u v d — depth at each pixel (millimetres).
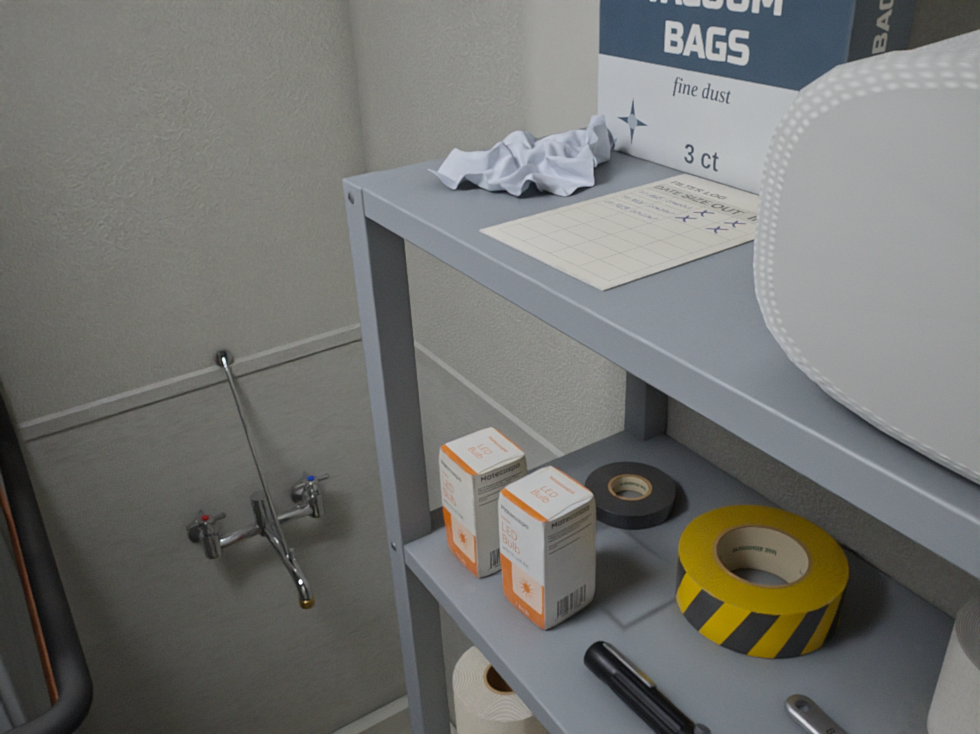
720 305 474
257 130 1398
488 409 1386
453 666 1915
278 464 1666
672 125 681
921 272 310
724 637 725
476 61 1132
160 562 1610
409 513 851
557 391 1202
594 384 1119
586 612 773
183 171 1362
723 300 479
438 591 815
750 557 805
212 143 1369
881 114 305
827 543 764
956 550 322
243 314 1508
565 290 500
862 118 312
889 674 700
